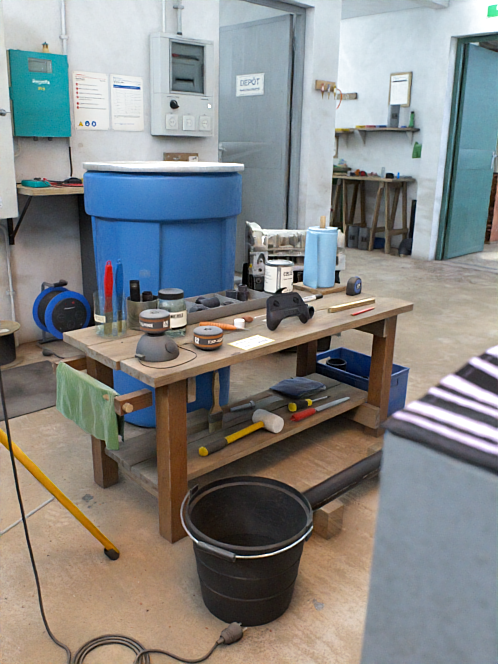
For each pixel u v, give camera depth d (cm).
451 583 37.8
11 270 309.4
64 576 150.3
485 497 34.9
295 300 187.1
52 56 290.5
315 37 424.4
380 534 41.6
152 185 198.2
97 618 136.9
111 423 149.6
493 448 36.6
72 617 137.0
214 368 156.2
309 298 216.6
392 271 540.6
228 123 492.9
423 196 585.3
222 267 223.7
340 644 131.0
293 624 136.5
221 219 216.0
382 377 219.8
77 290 342.6
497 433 38.6
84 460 206.8
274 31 437.9
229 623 136.2
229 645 130.3
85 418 159.6
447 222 594.3
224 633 129.6
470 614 37.2
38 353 311.6
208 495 148.2
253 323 189.1
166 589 146.9
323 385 231.2
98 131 328.4
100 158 333.1
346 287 227.2
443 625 38.9
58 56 292.5
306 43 428.9
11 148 273.0
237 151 491.3
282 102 445.7
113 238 212.2
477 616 36.8
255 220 491.3
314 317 197.2
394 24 619.0
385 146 656.5
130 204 201.0
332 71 444.6
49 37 297.6
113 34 320.6
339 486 174.9
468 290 473.0
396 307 211.8
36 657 125.5
